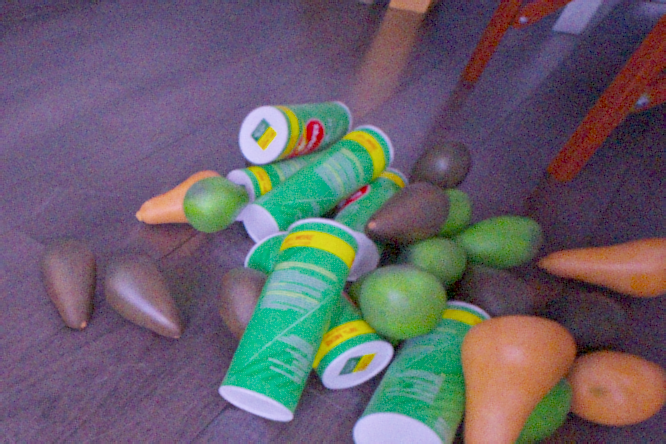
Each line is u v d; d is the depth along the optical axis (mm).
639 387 411
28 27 1280
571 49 1127
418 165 621
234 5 1399
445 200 517
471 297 507
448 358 423
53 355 518
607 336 462
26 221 687
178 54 1132
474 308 464
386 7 1369
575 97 948
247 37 1208
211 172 638
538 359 357
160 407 472
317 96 964
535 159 787
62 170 780
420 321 409
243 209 599
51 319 555
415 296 400
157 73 1054
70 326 530
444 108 920
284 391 408
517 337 364
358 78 1024
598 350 471
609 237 646
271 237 547
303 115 623
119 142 842
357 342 440
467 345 396
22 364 511
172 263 620
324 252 430
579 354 480
